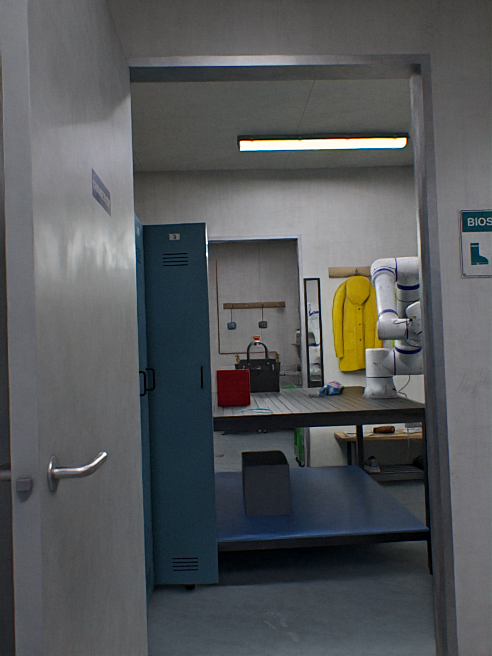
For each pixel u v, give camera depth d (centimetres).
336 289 487.0
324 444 482.4
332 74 192.2
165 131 394.6
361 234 489.6
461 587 182.5
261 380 416.8
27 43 81.3
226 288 822.9
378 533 285.4
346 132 409.0
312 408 302.0
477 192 186.8
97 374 118.6
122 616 136.5
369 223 490.2
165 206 481.8
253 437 736.5
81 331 106.2
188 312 272.0
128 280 163.6
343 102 357.7
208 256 823.0
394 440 485.5
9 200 80.4
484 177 187.1
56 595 85.2
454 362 184.7
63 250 95.8
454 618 181.7
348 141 410.3
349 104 361.0
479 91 187.9
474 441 184.2
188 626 243.1
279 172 487.6
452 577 182.1
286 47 185.1
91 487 109.8
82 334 106.9
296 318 826.7
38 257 82.3
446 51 187.8
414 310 260.7
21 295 80.1
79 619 97.7
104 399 124.7
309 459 480.9
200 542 268.7
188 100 346.5
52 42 93.6
